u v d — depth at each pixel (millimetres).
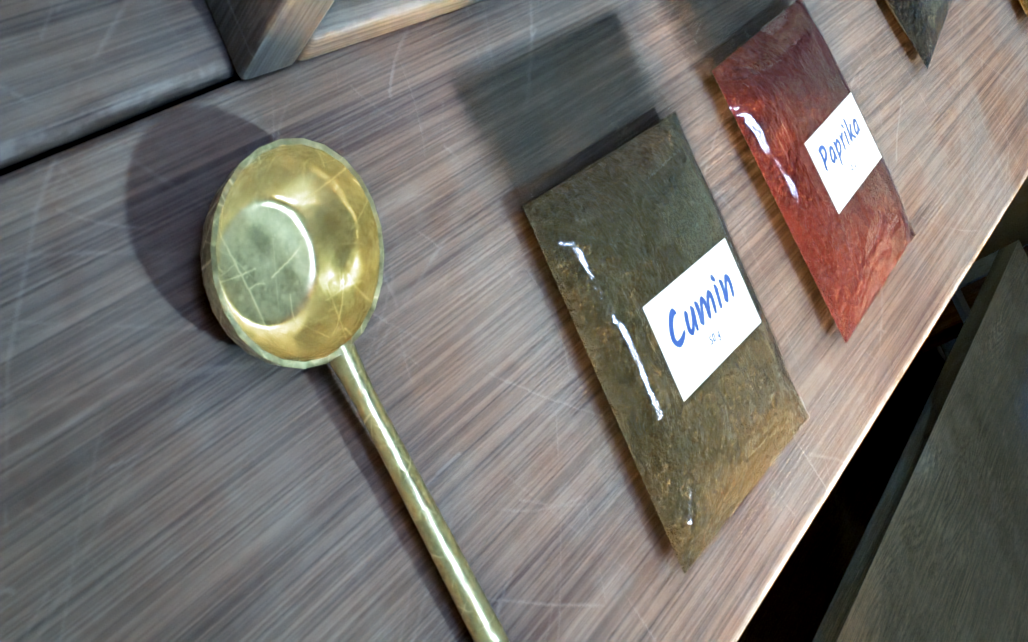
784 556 326
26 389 192
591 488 279
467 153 283
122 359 205
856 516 1397
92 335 202
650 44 355
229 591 206
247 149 237
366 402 224
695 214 319
